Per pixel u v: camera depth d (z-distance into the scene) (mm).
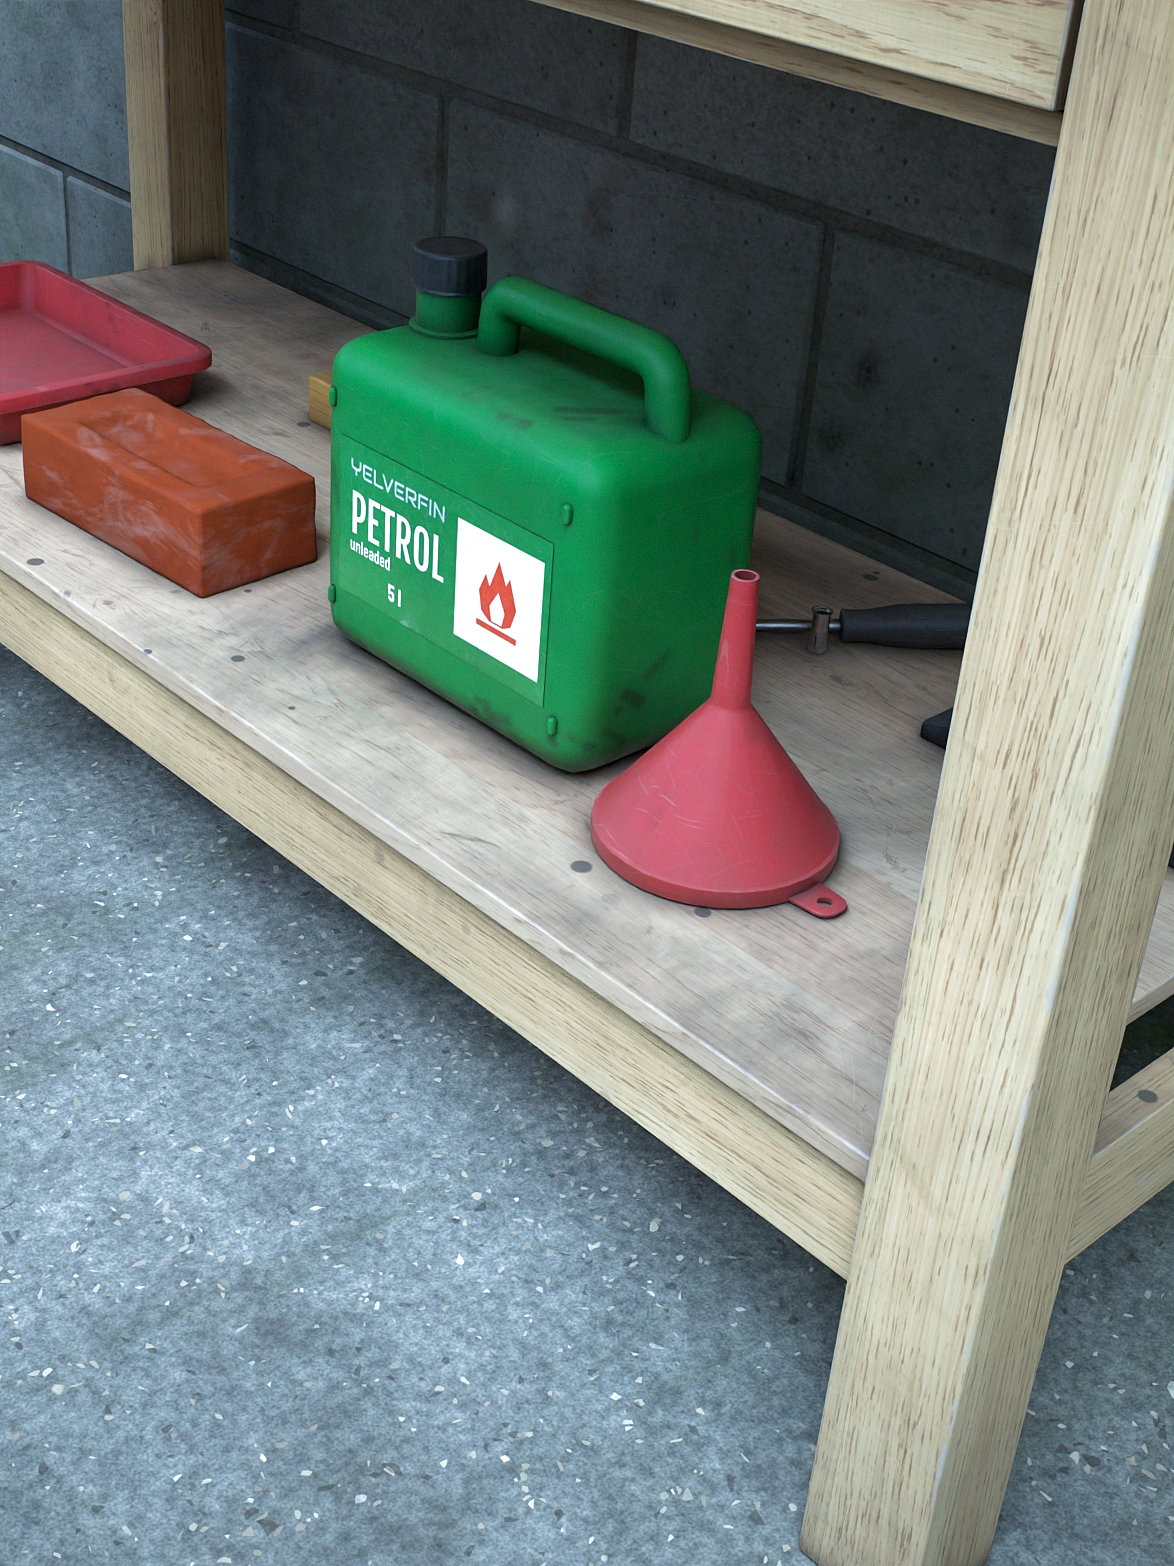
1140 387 671
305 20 1883
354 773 1171
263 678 1262
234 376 1716
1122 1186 994
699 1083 1003
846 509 1570
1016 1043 804
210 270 1961
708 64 1536
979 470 1463
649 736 1192
